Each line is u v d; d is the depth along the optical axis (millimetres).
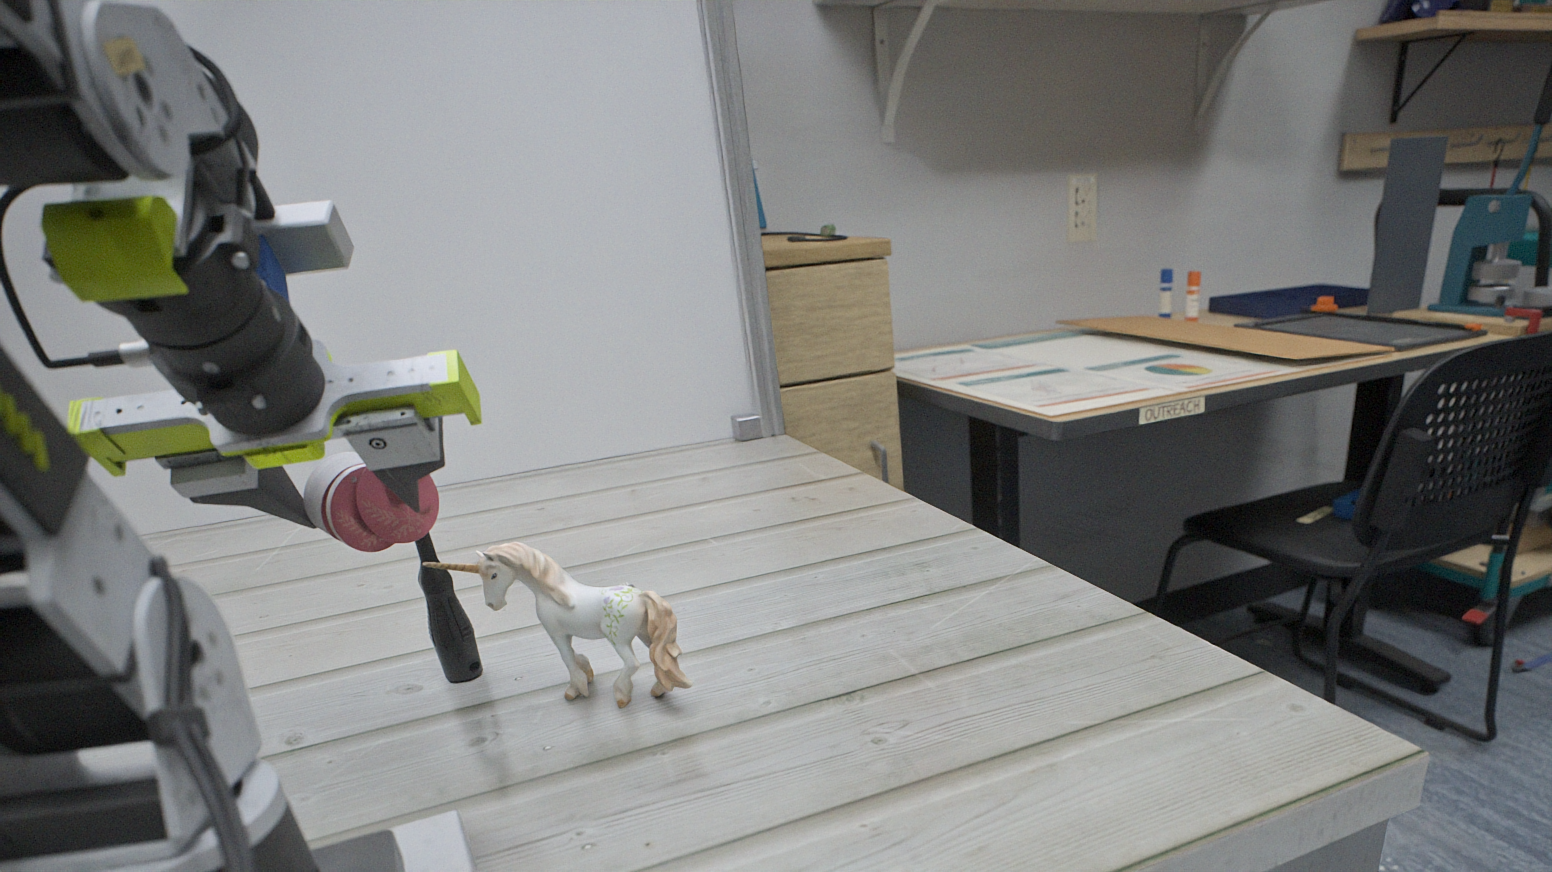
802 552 905
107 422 507
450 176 1054
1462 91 2381
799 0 1591
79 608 317
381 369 526
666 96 1114
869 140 1734
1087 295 2084
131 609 342
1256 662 2428
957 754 587
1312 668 2364
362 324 1072
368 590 878
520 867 511
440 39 1004
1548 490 2472
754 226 1186
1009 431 1661
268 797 381
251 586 902
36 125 364
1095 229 2025
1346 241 2387
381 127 1011
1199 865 506
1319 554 1699
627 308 1187
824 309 1420
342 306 1058
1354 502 1867
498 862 516
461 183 1061
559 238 1124
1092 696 641
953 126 1798
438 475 1168
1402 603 2698
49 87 361
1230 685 646
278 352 481
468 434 1164
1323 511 1900
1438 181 1914
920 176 1805
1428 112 2354
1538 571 2366
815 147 1694
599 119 1094
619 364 1209
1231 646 2512
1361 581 1615
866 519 980
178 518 1069
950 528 944
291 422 508
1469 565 2415
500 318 1130
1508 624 2445
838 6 1623
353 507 597
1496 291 1854
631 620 624
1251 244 2247
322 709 679
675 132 1133
